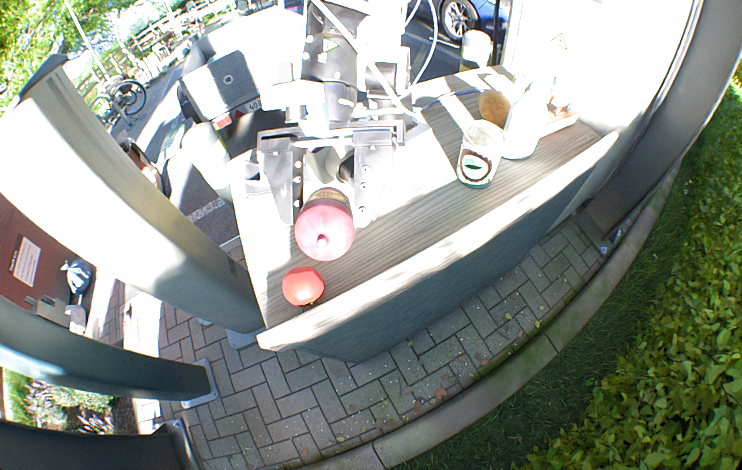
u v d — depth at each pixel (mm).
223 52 2133
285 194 247
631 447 308
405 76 414
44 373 257
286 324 322
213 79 1435
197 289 728
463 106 592
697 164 1254
